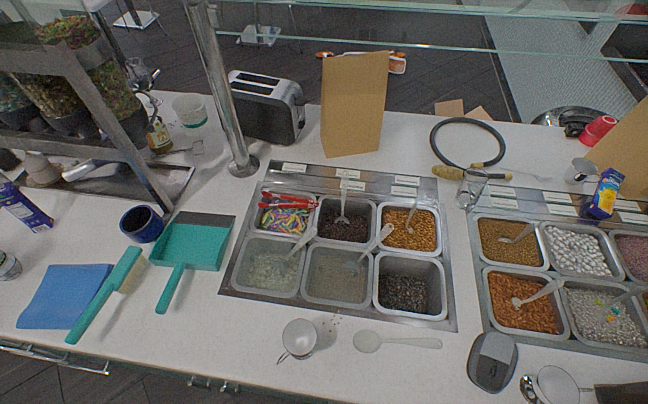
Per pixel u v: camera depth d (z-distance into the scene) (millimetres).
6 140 758
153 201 918
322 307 739
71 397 1380
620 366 659
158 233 826
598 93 1603
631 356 669
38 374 1436
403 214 912
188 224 879
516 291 770
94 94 593
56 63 535
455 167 985
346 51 3132
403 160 1025
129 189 960
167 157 1045
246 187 964
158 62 3047
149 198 938
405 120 1146
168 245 841
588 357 670
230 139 894
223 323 721
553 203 913
